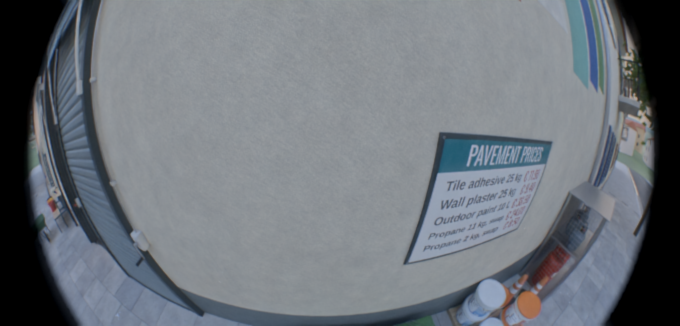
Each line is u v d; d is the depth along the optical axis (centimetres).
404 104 46.4
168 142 44.4
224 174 50.2
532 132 53.0
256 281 72.5
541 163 59.0
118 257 72.2
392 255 68.8
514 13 34.0
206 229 58.4
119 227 54.0
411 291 86.1
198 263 67.8
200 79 39.2
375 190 55.5
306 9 35.8
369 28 38.7
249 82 41.4
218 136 45.7
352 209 57.6
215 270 69.6
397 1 35.8
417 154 52.1
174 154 46.2
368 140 49.5
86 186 41.0
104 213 50.8
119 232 55.9
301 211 56.6
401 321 112.4
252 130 46.1
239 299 82.4
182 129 43.6
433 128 49.5
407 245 67.2
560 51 37.2
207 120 43.7
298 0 34.6
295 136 47.7
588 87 43.7
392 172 53.7
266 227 58.6
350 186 54.4
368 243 64.4
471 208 61.9
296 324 99.8
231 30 35.5
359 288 78.0
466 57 41.8
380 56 41.5
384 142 50.0
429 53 41.5
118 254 69.4
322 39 39.1
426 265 75.5
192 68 37.6
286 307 85.3
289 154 49.4
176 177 49.3
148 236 61.2
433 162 53.6
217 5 31.7
